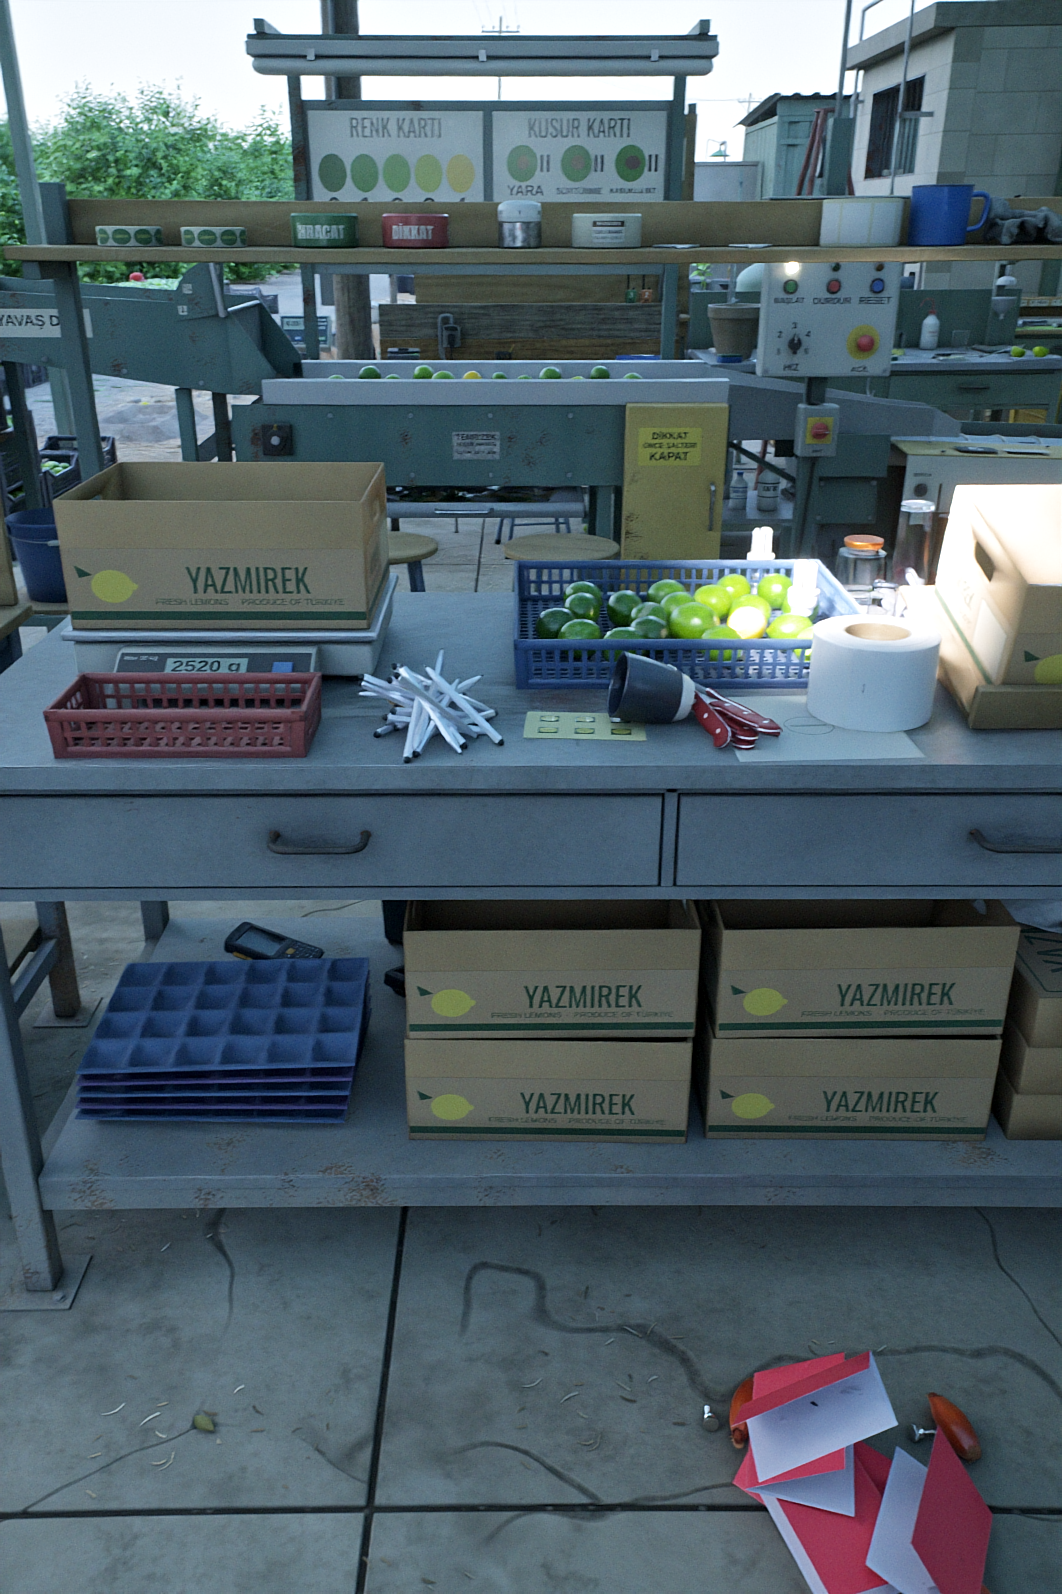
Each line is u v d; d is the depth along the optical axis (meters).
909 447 3.630
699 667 1.786
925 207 1.811
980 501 1.721
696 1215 1.957
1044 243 1.919
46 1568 1.458
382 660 1.831
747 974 1.708
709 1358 1.714
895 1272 1.854
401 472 3.569
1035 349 5.386
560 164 3.931
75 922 2.776
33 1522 1.508
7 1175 1.736
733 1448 1.591
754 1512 1.515
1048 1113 1.798
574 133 3.898
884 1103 1.789
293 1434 1.610
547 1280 1.837
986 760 1.489
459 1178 1.751
